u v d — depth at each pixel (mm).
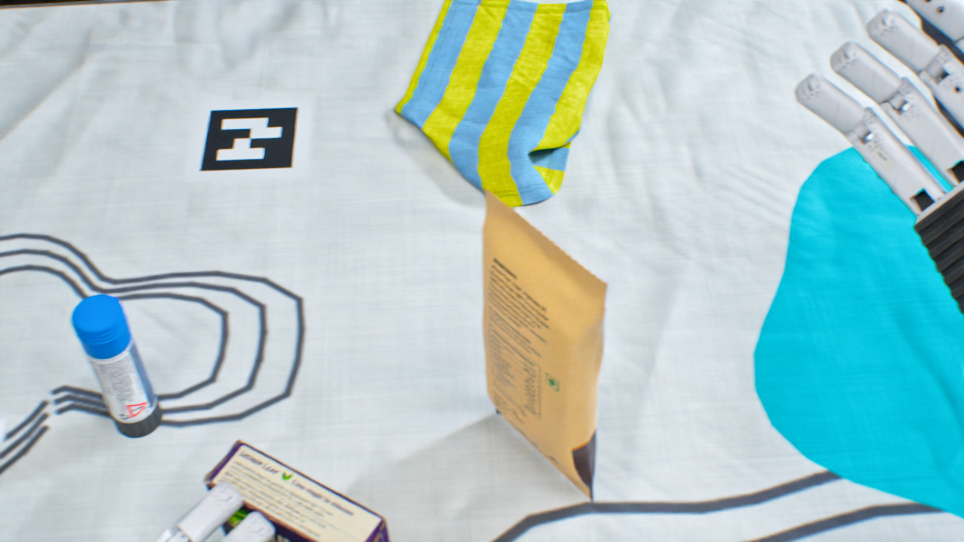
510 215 535
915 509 627
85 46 900
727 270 739
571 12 903
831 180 789
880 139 525
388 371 693
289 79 869
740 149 810
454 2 924
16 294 738
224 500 539
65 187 800
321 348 705
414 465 651
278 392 685
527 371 573
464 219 773
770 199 779
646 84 857
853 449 652
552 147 795
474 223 770
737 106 839
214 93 861
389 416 673
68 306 731
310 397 682
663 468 646
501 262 546
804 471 643
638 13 912
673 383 683
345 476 647
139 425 659
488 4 920
